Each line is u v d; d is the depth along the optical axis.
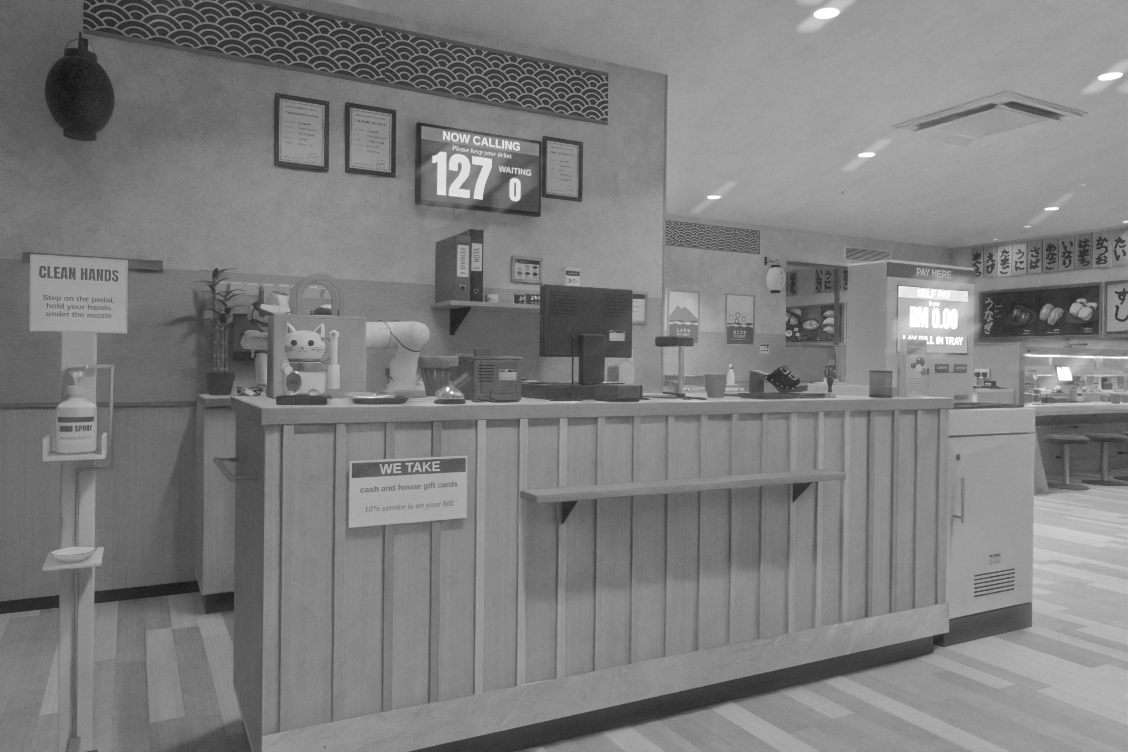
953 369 3.521
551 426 2.218
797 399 2.684
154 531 3.611
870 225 10.042
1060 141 6.246
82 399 1.870
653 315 4.880
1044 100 5.298
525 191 4.391
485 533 2.130
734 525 2.511
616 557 2.322
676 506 2.420
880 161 6.913
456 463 2.074
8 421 3.352
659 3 3.939
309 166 3.908
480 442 2.109
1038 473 7.037
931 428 2.953
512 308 4.171
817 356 10.609
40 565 3.411
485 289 4.365
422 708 2.041
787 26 4.188
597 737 2.310
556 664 2.225
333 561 1.945
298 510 1.905
